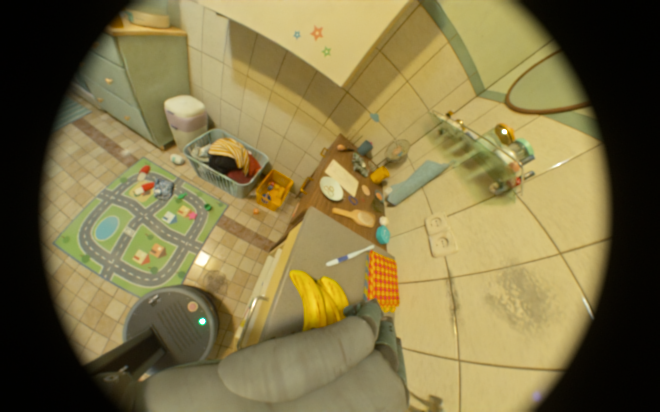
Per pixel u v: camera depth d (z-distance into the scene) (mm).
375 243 480
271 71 522
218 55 438
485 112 316
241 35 367
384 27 234
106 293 255
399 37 314
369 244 393
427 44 299
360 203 530
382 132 692
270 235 1029
